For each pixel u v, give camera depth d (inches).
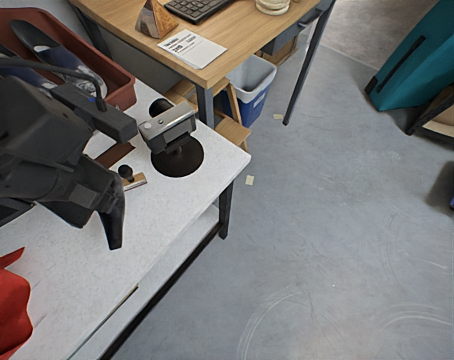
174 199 20.61
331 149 62.69
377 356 42.20
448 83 63.88
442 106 57.43
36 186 10.27
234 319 43.70
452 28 52.75
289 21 28.04
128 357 40.59
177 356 40.77
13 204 18.06
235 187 56.45
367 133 65.75
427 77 60.04
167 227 19.43
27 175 9.74
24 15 26.92
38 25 27.61
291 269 48.16
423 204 56.02
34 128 8.53
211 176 21.82
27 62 9.03
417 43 56.63
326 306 45.15
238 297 45.45
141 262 18.10
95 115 11.49
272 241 50.68
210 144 23.54
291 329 43.20
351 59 81.34
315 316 44.30
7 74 22.63
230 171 22.14
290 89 72.97
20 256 17.48
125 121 11.57
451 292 47.69
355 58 81.60
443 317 45.75
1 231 18.95
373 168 60.33
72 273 17.56
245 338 42.32
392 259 49.71
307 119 67.39
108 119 11.47
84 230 19.10
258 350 41.53
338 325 43.73
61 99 12.04
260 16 27.74
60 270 17.63
